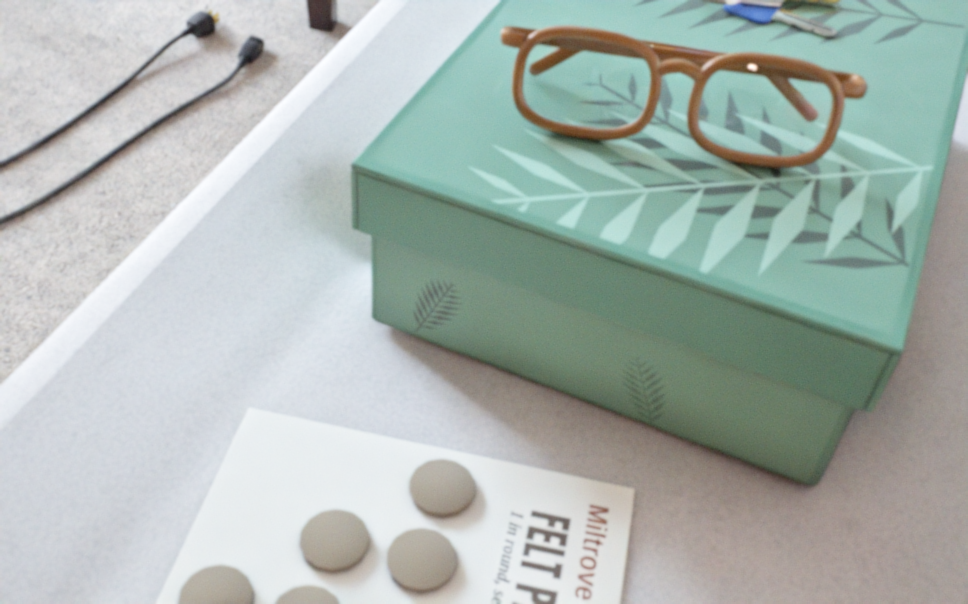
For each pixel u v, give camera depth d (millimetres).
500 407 425
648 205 384
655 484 403
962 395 444
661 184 393
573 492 395
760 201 389
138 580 364
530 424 420
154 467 395
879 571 381
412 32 618
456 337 435
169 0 1513
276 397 423
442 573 365
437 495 387
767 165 401
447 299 423
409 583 361
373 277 434
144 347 436
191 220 493
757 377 380
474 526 382
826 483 411
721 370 385
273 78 1391
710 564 379
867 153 414
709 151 402
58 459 394
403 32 617
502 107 422
